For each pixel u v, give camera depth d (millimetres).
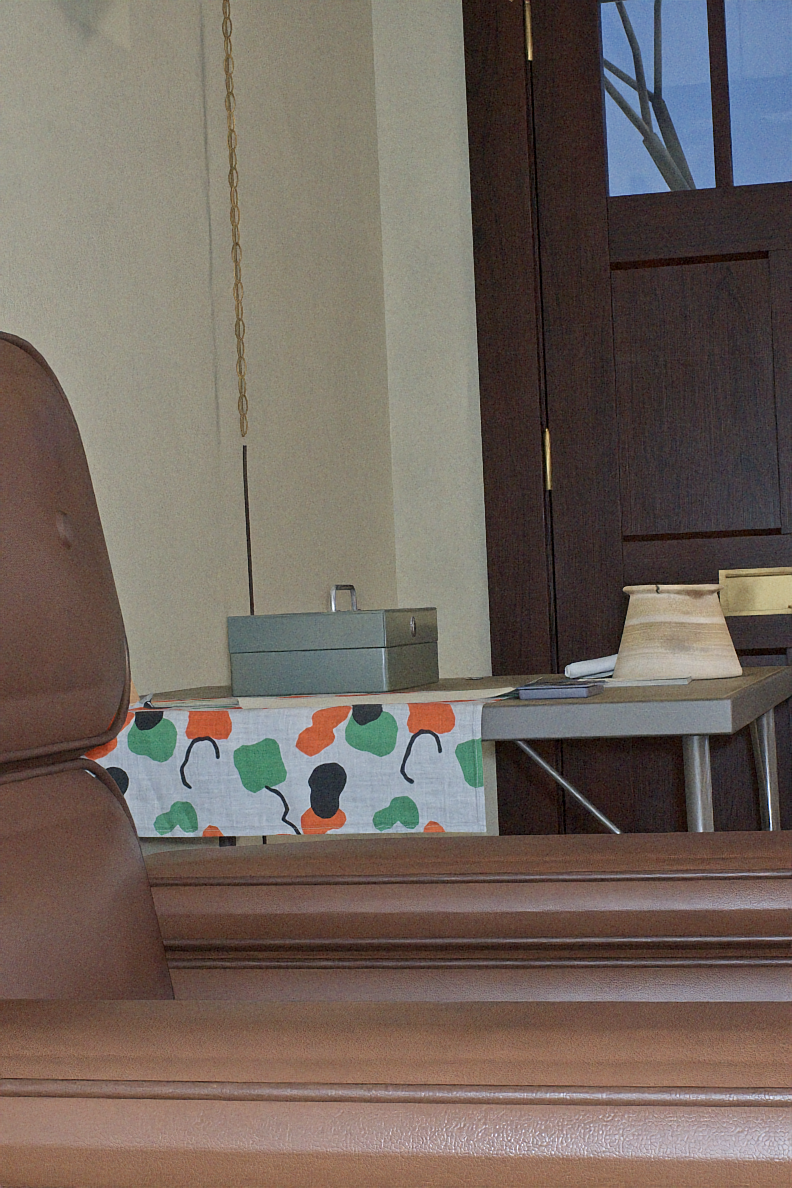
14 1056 962
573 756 4037
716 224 3966
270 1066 927
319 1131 899
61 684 1509
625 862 1575
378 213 4102
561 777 2114
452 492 4089
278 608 3408
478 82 4049
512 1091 883
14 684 1431
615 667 2516
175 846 2928
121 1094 924
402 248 4109
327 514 3690
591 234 4021
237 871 1640
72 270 2671
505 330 4040
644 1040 908
